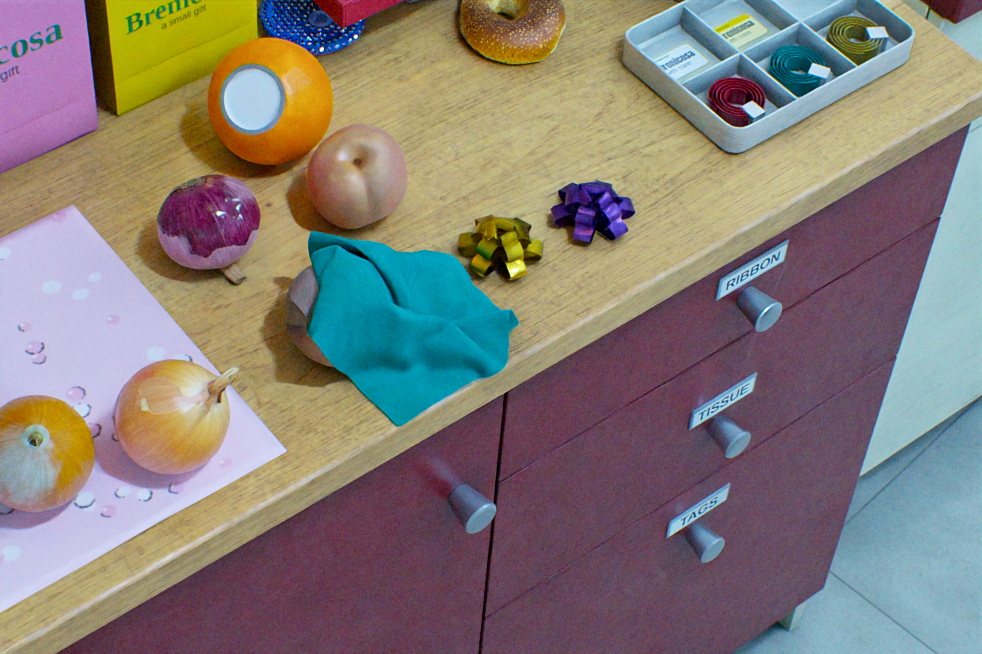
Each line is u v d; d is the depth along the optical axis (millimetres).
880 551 2550
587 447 1750
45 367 1502
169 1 1637
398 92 1722
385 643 1738
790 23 1783
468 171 1664
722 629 2251
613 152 1689
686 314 1712
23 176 1631
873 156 1706
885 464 2641
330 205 1570
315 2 1717
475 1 1769
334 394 1502
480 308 1559
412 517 1628
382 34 1769
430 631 1780
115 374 1502
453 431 1582
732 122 1704
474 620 1824
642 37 1767
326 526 1549
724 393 1857
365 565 1628
